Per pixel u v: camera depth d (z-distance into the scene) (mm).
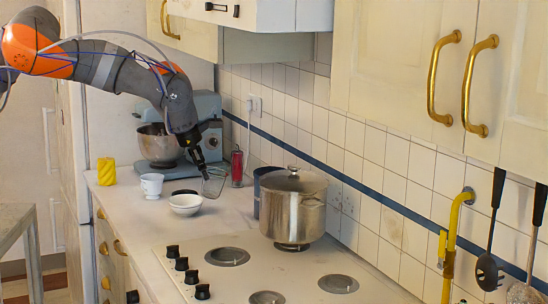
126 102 2580
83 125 2529
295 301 1541
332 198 1929
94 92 2513
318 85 1938
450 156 1420
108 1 2447
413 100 1014
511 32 816
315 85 1956
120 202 2209
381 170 1674
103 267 2580
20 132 3378
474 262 1383
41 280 2191
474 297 1394
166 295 1573
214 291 1581
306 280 1649
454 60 918
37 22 1621
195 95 2469
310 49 1938
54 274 3589
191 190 2327
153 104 1772
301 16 1205
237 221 2059
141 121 2629
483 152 883
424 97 989
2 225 1928
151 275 1676
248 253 1797
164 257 1767
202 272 1682
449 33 922
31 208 2081
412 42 1003
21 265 3564
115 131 2591
